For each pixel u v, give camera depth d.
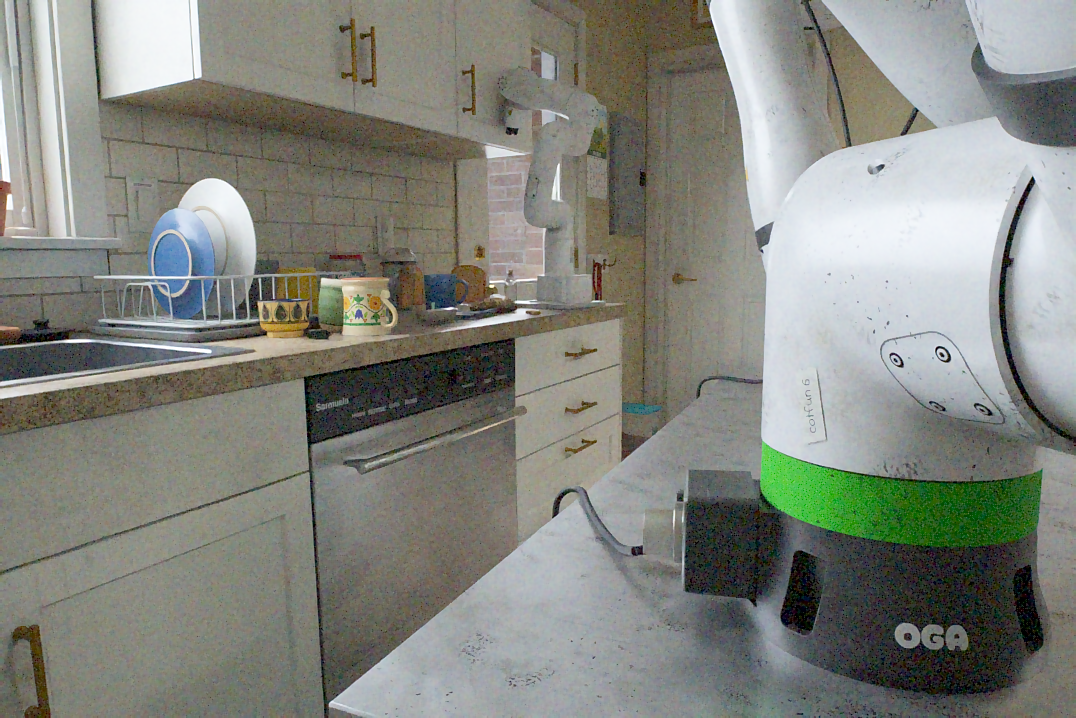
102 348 1.249
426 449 1.283
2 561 0.760
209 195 1.406
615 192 3.494
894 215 0.291
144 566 0.901
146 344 1.189
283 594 1.110
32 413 0.770
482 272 2.226
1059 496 0.579
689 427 0.831
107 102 1.424
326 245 1.953
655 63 3.785
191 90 1.348
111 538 0.864
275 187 1.794
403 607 1.348
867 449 0.327
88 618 0.851
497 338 1.559
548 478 1.836
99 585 0.854
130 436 0.876
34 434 0.781
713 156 3.834
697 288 3.968
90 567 0.842
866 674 0.329
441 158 2.325
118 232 1.462
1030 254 0.236
